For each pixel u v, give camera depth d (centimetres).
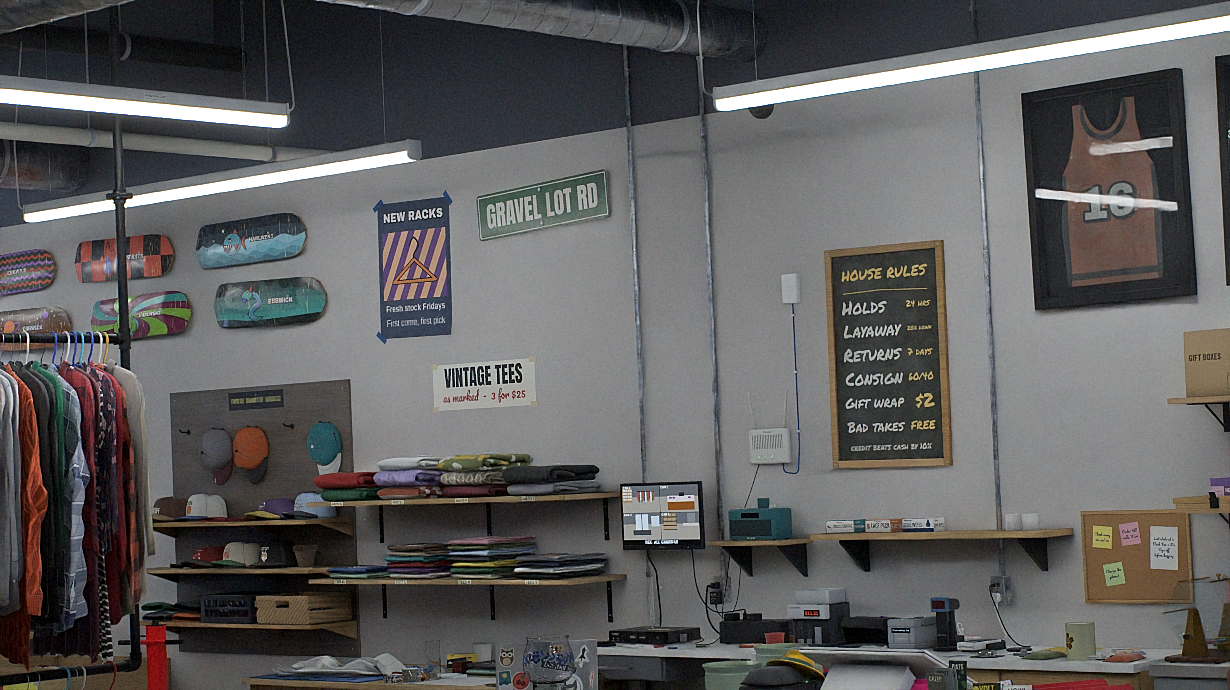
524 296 1045.8
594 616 1018.4
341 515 1119.4
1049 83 874.8
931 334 906.6
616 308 1011.0
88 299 1249.1
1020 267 882.5
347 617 1110.2
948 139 903.2
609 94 1014.1
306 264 1138.5
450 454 1075.0
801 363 947.7
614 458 1011.4
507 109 1052.9
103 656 789.7
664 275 993.9
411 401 1091.5
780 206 954.8
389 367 1101.0
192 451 1190.7
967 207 897.6
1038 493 877.1
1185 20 697.5
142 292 1219.7
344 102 1121.6
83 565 781.7
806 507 945.8
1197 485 835.5
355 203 1116.4
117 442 792.8
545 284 1037.7
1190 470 837.2
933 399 905.9
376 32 1107.7
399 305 1096.7
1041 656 822.4
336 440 1116.7
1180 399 806.7
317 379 1133.0
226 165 1177.0
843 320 933.2
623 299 1008.5
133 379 800.6
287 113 804.6
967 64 746.1
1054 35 726.1
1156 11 846.6
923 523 892.5
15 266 1279.5
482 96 1062.9
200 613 1156.1
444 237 1077.9
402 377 1095.4
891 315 918.5
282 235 1140.7
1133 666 795.5
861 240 929.1
